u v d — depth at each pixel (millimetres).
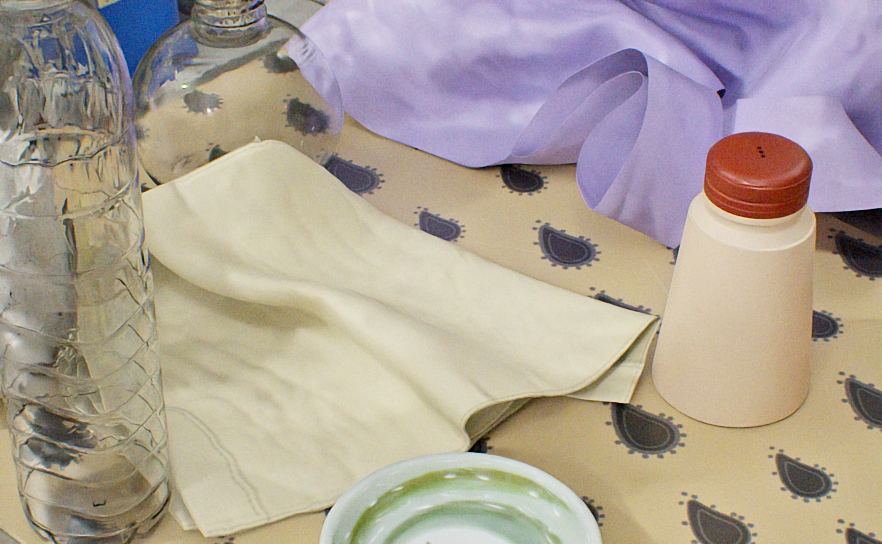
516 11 885
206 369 751
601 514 695
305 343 763
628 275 815
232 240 784
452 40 871
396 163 883
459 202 858
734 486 708
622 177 799
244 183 786
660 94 806
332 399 737
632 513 696
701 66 883
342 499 665
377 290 780
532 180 873
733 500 702
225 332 769
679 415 741
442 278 788
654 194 810
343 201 806
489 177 875
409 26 873
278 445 712
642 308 796
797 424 737
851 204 794
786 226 694
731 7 866
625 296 803
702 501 701
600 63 835
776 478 712
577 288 807
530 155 855
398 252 804
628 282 811
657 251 829
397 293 779
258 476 697
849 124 798
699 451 724
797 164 687
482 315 772
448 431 719
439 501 683
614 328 759
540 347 755
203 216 782
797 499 703
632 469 715
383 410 732
